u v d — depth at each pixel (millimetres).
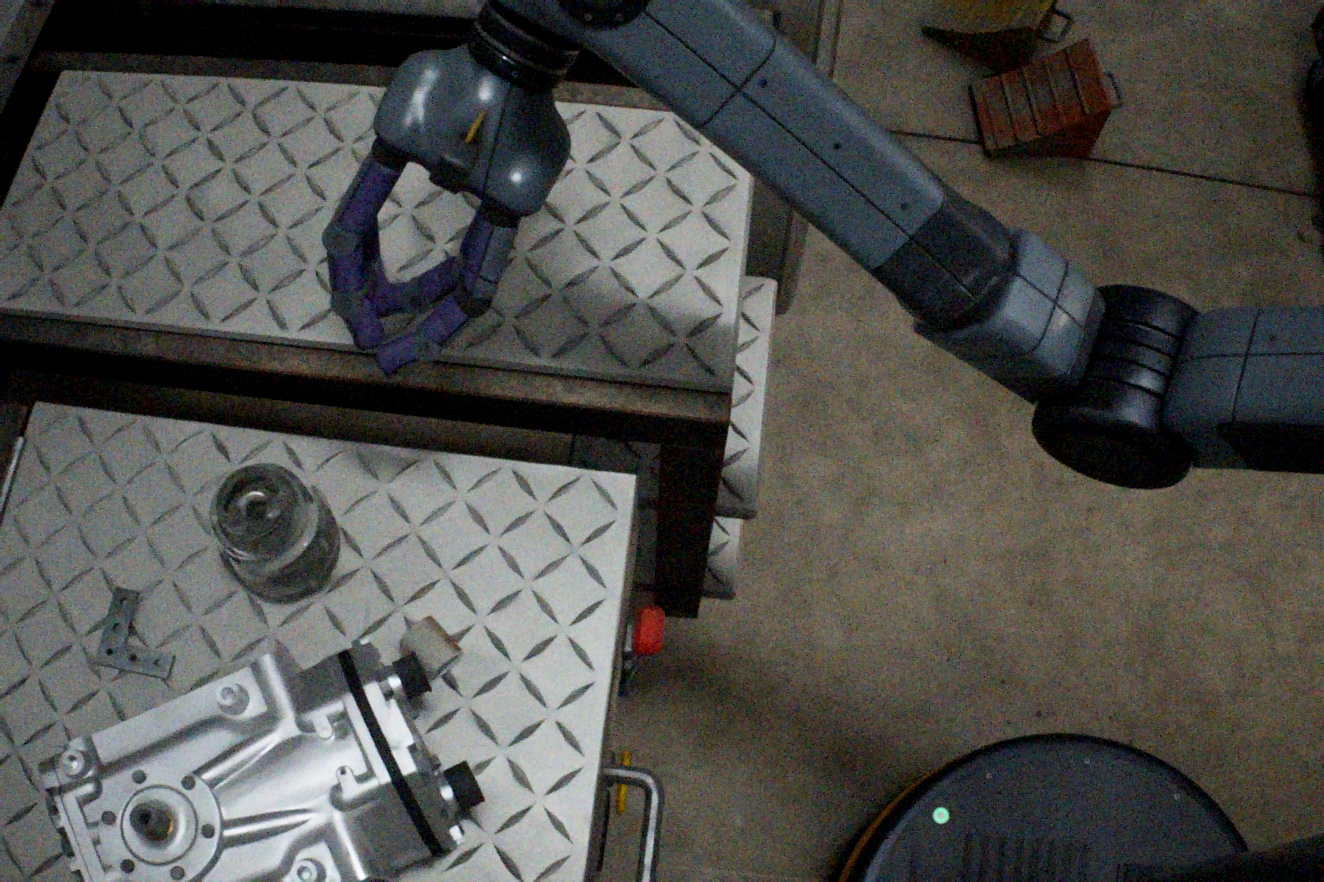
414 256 950
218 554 880
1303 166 2275
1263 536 1935
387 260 948
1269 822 1731
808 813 1728
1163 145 2274
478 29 655
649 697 1794
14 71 996
